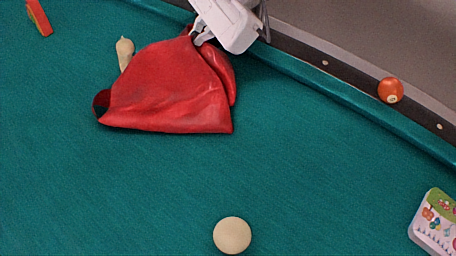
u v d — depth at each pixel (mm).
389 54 1555
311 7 1673
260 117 597
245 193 501
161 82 577
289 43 677
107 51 711
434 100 1525
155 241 446
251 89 641
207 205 486
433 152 522
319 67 632
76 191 488
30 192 478
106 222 459
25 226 438
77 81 648
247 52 677
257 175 521
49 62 691
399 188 509
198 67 554
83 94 624
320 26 1730
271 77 665
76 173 509
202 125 545
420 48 1397
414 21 1320
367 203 492
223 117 550
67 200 476
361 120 601
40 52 718
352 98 582
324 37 1768
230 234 403
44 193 480
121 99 583
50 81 649
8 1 926
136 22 787
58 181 497
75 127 570
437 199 472
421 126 546
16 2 915
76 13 830
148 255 432
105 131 566
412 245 442
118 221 461
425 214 456
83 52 711
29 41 752
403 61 1523
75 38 749
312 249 445
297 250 444
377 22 1471
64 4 872
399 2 1306
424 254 431
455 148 516
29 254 410
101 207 474
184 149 548
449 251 411
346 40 1683
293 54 654
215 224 467
